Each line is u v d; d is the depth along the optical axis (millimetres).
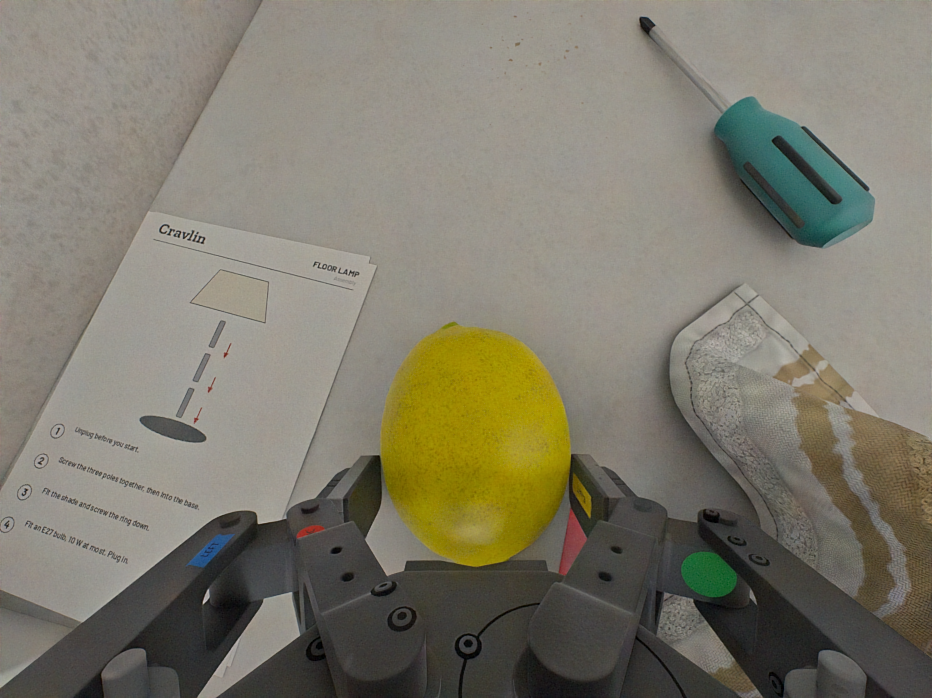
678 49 227
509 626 62
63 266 220
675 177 216
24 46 183
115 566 174
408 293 205
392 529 174
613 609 55
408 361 138
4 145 185
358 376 194
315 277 208
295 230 218
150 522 179
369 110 239
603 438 180
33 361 217
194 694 72
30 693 51
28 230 201
